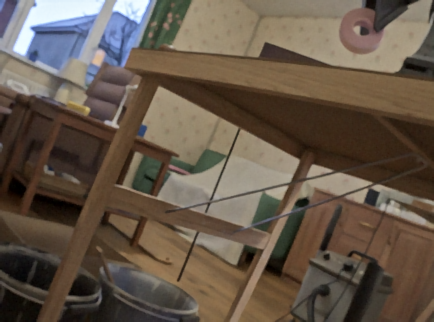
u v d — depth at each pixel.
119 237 2.890
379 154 0.869
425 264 2.909
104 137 2.476
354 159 1.058
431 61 0.807
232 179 4.417
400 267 3.027
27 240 1.431
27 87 3.857
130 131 0.805
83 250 0.819
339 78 0.481
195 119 5.241
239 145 5.100
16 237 1.172
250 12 5.365
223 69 0.620
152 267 2.478
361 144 0.847
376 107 0.440
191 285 2.428
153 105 4.851
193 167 5.124
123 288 1.297
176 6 4.521
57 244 1.508
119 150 0.803
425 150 0.659
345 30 0.675
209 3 4.975
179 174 4.876
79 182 2.693
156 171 4.571
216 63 0.635
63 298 0.823
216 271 3.055
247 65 0.589
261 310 2.471
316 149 1.146
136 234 2.758
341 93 0.474
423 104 0.405
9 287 0.850
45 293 0.867
